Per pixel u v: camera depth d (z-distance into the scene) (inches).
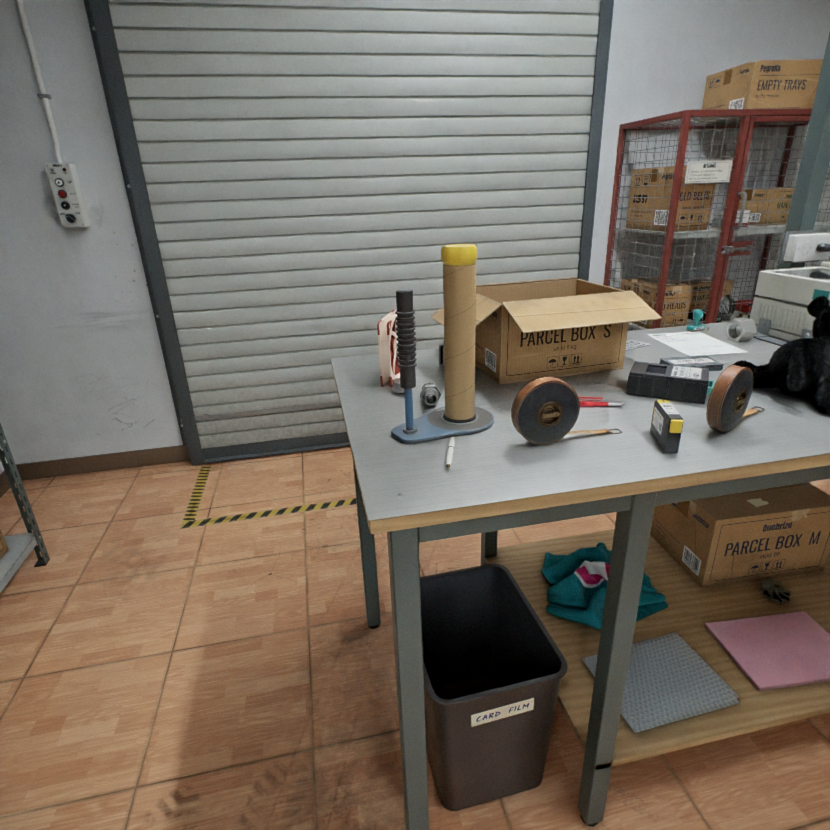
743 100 89.72
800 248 58.66
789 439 33.24
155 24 79.39
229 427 104.77
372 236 96.92
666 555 62.80
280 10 81.86
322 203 93.17
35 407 97.90
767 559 57.54
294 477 99.56
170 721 53.72
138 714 54.59
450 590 52.27
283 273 96.23
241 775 48.44
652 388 40.13
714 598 56.06
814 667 47.18
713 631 51.35
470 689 55.76
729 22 97.71
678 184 87.22
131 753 50.74
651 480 29.48
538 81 92.98
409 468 31.48
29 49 78.38
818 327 41.91
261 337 99.66
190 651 61.98
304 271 96.88
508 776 44.60
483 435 35.35
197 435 103.42
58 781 48.52
